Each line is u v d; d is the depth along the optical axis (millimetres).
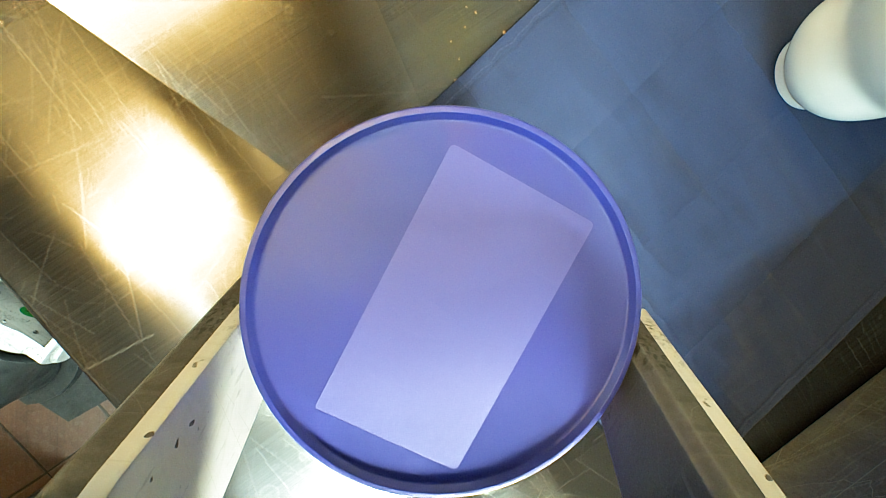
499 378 80
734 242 225
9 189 176
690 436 64
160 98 181
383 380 78
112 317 186
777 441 243
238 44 183
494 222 76
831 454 224
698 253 223
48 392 856
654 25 207
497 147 74
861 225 235
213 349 70
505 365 80
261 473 203
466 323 78
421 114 71
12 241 178
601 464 228
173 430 59
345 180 72
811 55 187
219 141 185
